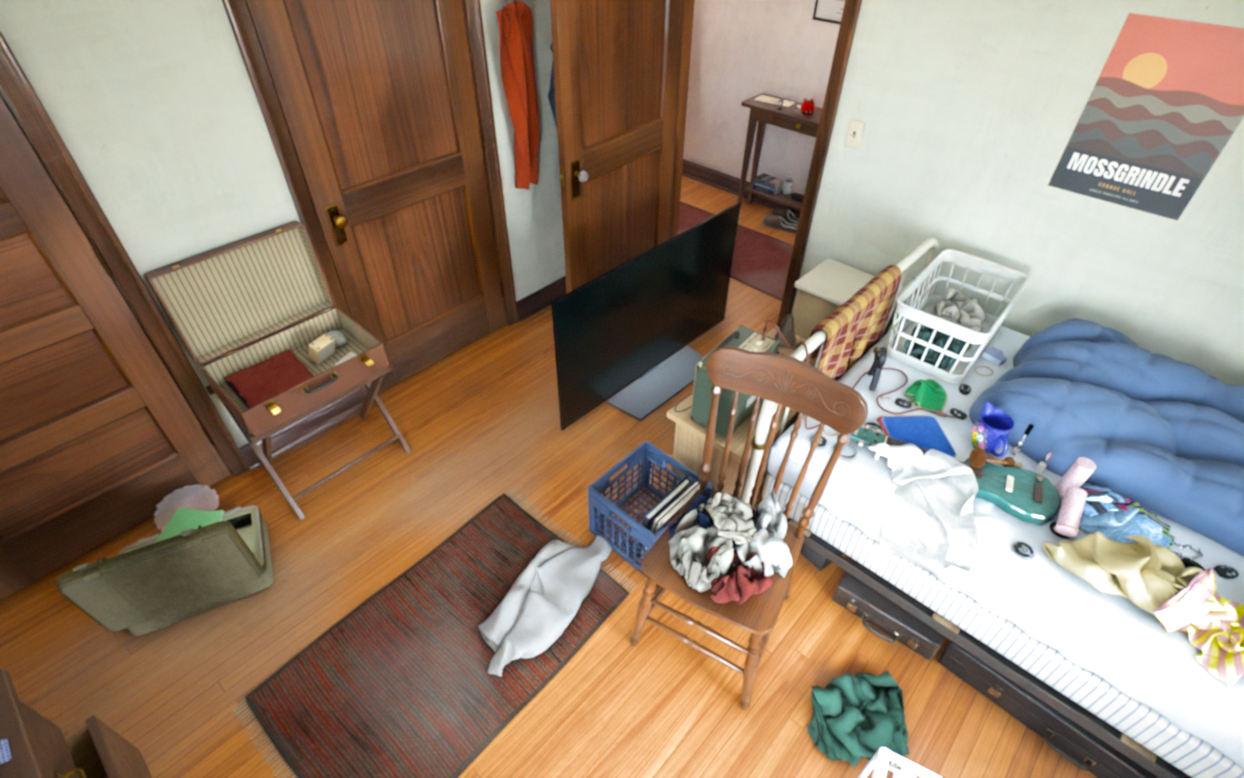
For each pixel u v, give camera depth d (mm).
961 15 2227
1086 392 1967
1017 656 1808
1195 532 1792
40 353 2035
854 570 2064
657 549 1932
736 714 2005
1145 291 2247
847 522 2044
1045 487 1865
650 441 2897
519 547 2459
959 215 2554
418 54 2497
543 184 3280
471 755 1906
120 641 2172
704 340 3473
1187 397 2005
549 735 1955
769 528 1874
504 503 2619
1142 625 1581
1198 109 1929
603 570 2385
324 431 2933
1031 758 1915
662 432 2941
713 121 4716
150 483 2481
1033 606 1688
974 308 2468
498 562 2408
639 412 3027
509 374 3247
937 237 2657
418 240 2893
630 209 3334
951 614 1905
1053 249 2382
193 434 2518
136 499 2469
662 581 1849
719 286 3340
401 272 2904
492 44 2698
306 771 1872
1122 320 2339
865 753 1879
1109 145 2118
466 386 3175
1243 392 1977
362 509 2599
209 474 2647
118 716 1989
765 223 4482
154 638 2181
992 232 2500
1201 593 1549
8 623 2218
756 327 3567
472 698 2032
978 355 2286
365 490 2673
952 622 1923
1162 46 1917
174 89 1966
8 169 1774
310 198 2415
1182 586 1569
